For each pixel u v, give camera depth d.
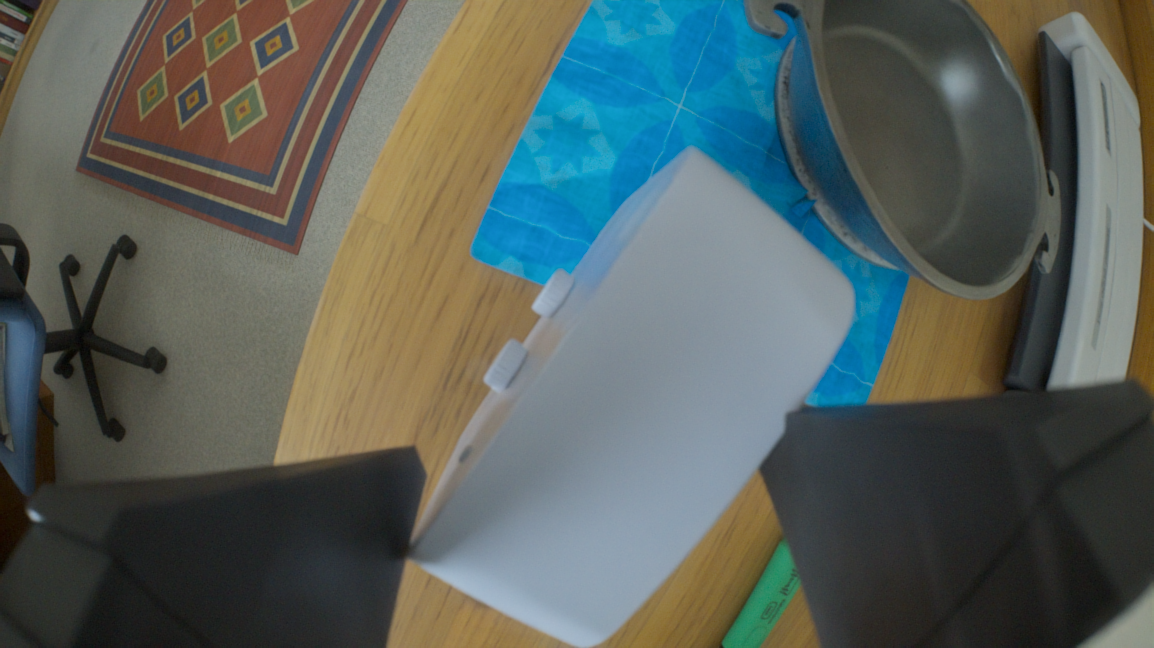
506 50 0.192
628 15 0.192
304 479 0.068
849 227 0.183
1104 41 0.223
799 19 0.142
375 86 0.901
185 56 0.840
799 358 0.090
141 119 0.842
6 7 0.507
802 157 0.193
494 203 0.195
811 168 0.183
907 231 0.202
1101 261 0.158
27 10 0.640
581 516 0.091
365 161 0.913
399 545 0.098
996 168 0.183
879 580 0.051
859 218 0.162
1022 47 0.211
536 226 0.197
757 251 0.088
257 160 0.888
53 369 0.791
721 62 0.197
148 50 0.822
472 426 0.163
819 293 0.090
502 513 0.090
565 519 0.091
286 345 0.928
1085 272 0.164
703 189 0.087
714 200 0.088
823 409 0.085
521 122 0.195
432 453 0.202
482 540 0.091
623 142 0.197
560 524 0.091
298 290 0.922
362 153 0.911
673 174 0.092
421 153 0.193
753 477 0.214
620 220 0.140
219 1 0.834
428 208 0.195
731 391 0.090
